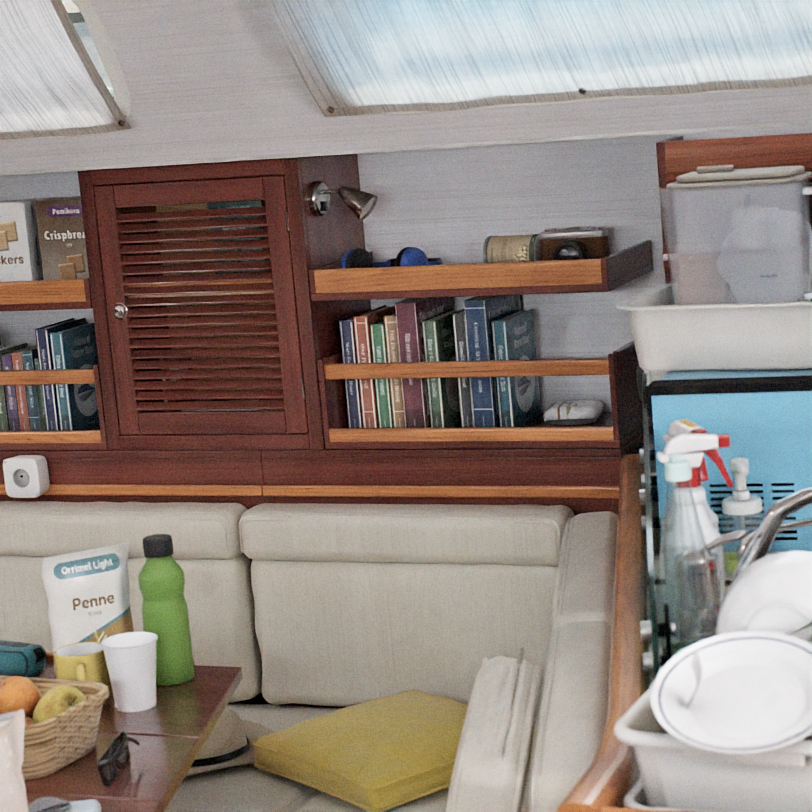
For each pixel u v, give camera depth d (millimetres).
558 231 4259
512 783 2683
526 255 4314
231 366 4415
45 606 4579
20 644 3821
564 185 4373
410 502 4319
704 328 3532
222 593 4418
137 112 4255
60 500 4632
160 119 4249
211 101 4182
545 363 4169
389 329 4342
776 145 3777
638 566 3321
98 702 3358
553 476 4189
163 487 4511
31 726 3237
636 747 2398
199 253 4411
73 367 4683
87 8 4117
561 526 4109
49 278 4707
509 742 2765
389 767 3823
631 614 3063
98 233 4483
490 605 4188
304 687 4382
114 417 4543
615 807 2421
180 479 4505
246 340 4399
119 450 4556
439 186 4476
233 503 4435
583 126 3966
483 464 4240
